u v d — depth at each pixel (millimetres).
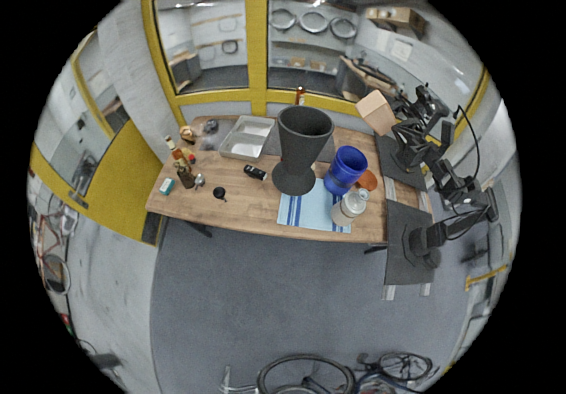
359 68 1293
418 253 423
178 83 2704
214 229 1351
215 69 3503
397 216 542
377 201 626
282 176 531
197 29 2146
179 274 1129
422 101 242
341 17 1586
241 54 3125
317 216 587
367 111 262
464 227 230
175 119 987
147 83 564
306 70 3121
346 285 1131
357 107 278
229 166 692
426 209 568
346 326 940
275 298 1092
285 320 999
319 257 1258
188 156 662
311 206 606
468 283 729
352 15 1492
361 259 1237
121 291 906
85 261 902
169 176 664
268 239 1328
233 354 807
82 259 892
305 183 529
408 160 233
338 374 651
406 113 323
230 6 1614
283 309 1047
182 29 1813
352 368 668
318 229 564
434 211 1465
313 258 1254
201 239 1301
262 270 1202
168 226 1335
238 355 806
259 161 707
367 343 810
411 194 651
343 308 1030
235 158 706
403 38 732
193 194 621
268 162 705
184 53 2352
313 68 3068
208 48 2835
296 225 569
